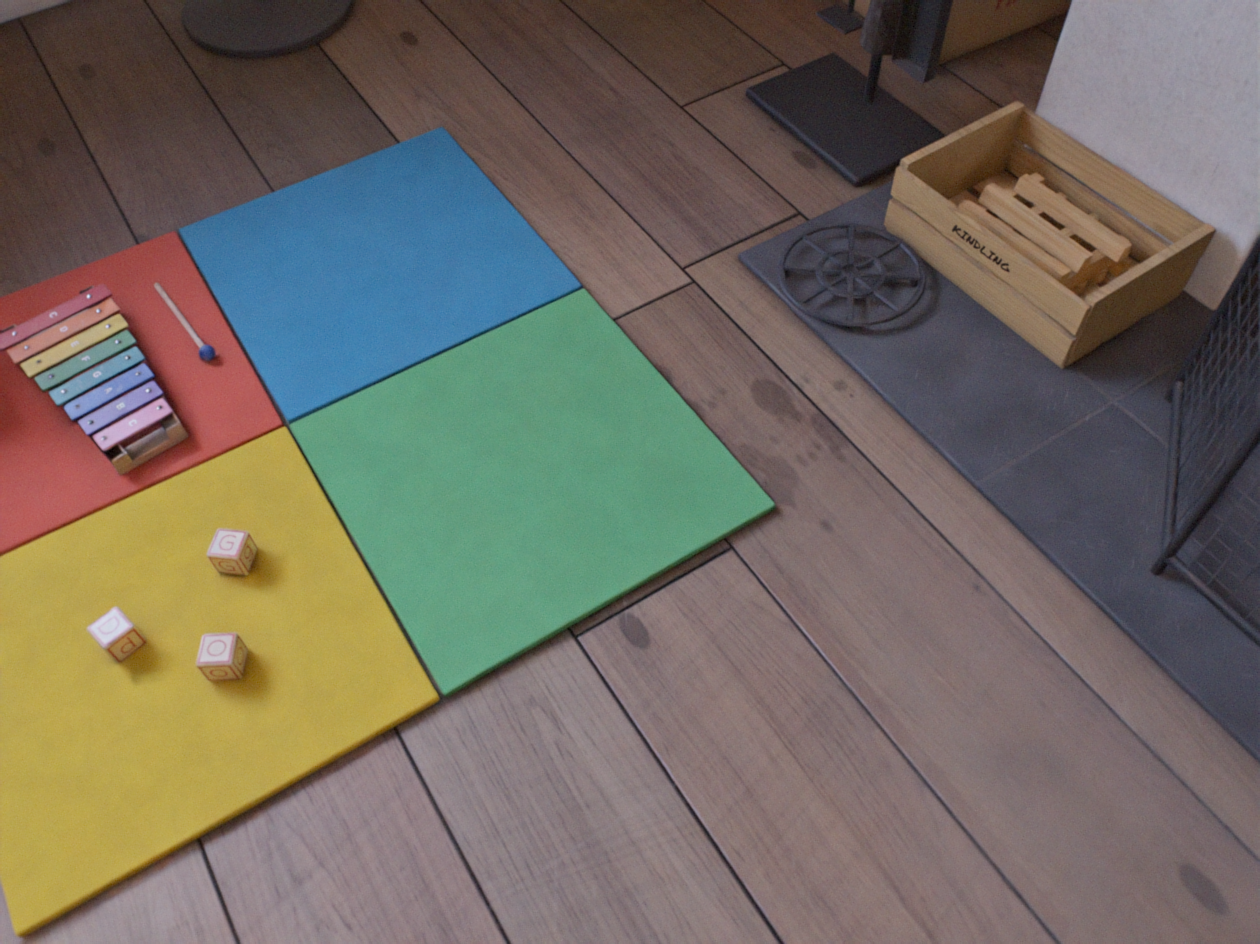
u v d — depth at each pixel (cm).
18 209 147.3
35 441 121.3
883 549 110.9
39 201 148.2
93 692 102.6
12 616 107.8
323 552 111.4
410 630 105.6
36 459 119.8
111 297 135.0
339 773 98.2
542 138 153.7
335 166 151.2
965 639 104.5
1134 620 104.1
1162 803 94.5
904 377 123.5
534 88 161.0
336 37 170.7
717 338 129.4
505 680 103.3
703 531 111.6
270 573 110.0
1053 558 108.7
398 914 90.7
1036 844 92.7
